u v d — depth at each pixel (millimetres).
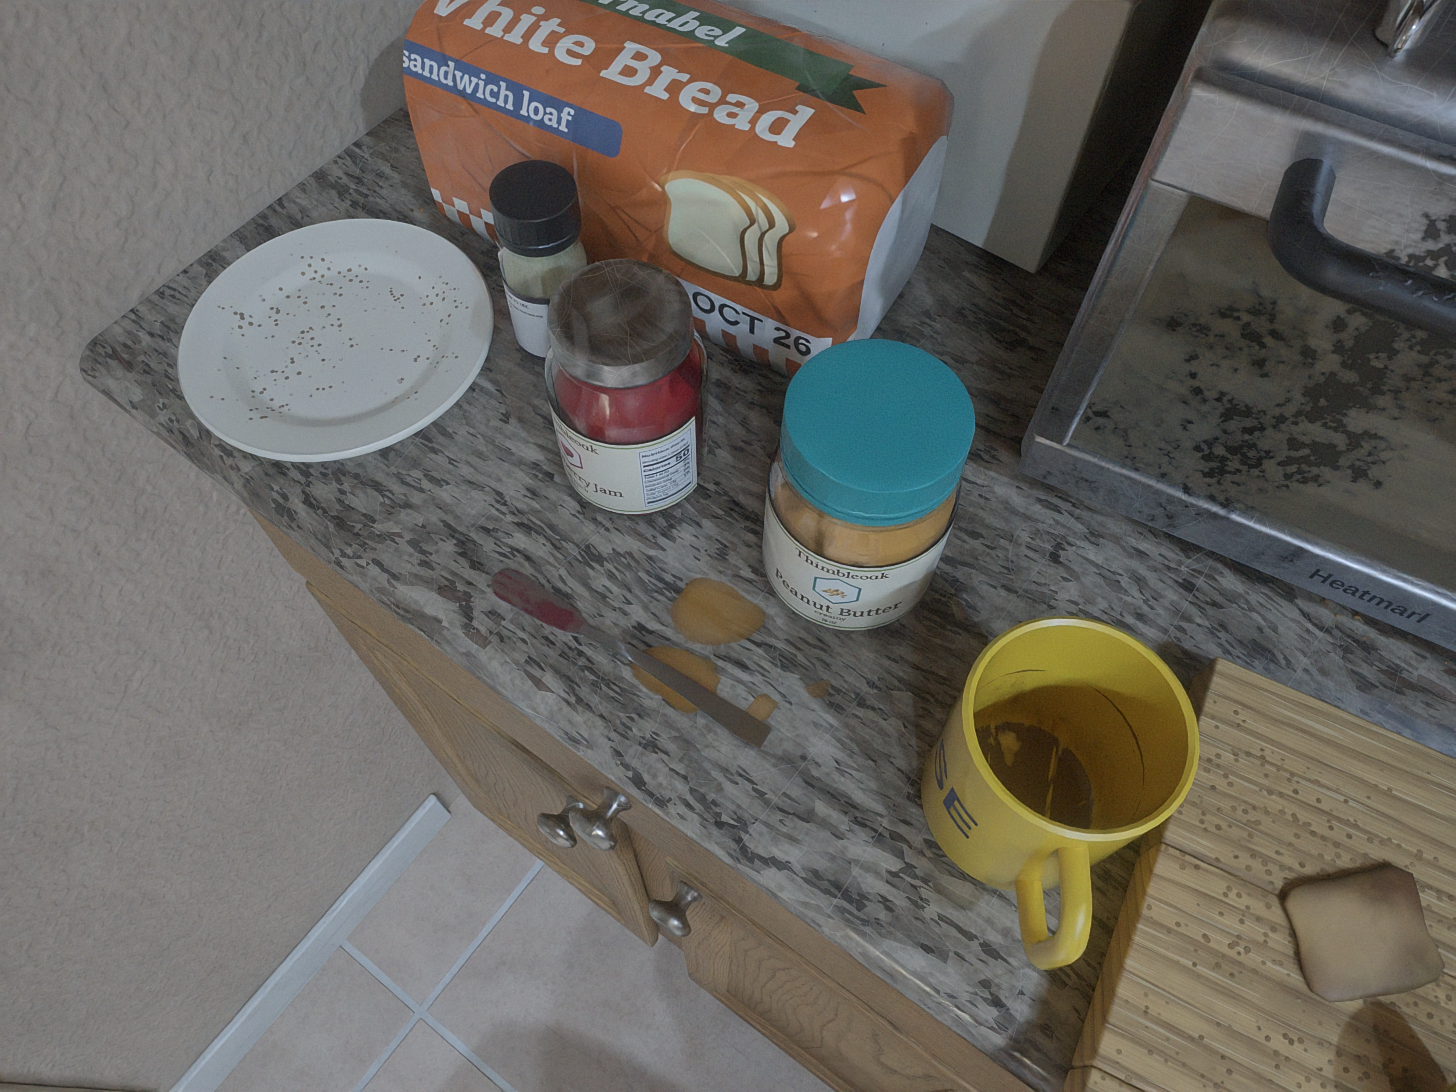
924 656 469
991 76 499
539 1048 1211
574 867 1096
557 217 462
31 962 799
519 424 531
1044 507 508
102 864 811
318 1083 1189
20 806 702
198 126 547
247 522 745
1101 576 490
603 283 428
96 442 600
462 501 508
